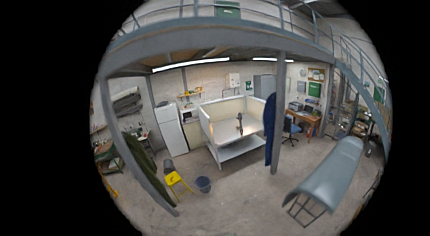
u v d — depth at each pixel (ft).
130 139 2.968
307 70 10.168
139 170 3.098
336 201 1.934
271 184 6.808
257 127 9.096
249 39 3.512
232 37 3.218
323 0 7.320
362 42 8.240
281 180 6.987
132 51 1.860
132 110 7.538
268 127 6.196
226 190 6.633
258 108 9.797
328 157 3.799
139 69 4.484
